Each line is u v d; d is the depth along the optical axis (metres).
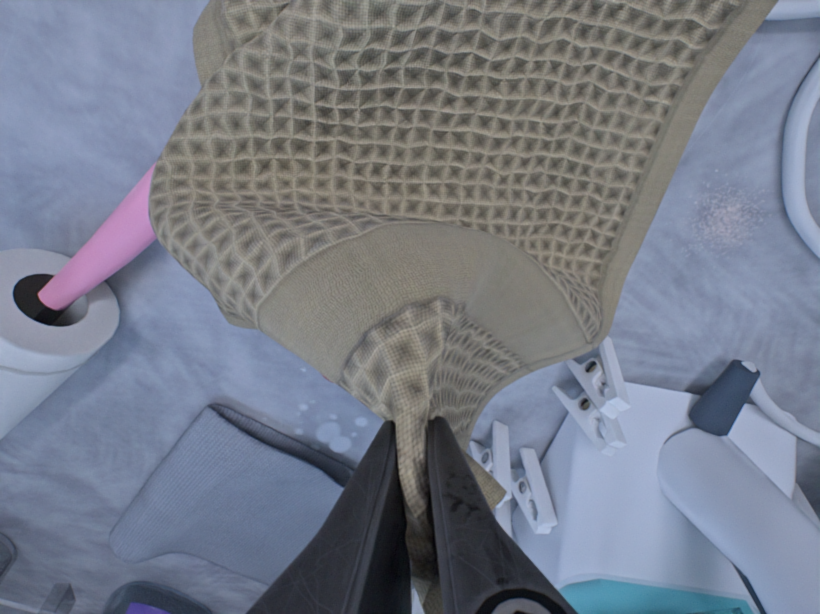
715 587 0.206
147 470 0.255
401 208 0.152
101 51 0.148
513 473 0.242
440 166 0.149
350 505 0.055
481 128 0.144
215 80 0.122
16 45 0.147
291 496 0.255
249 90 0.124
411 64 0.127
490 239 0.113
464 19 0.119
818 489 0.251
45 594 0.328
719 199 0.168
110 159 0.166
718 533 0.170
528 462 0.230
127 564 0.306
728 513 0.168
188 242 0.115
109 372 0.218
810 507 0.237
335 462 0.246
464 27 0.121
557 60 0.136
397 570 0.060
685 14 0.129
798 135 0.151
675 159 0.158
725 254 0.180
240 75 0.121
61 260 0.181
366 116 0.137
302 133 0.136
